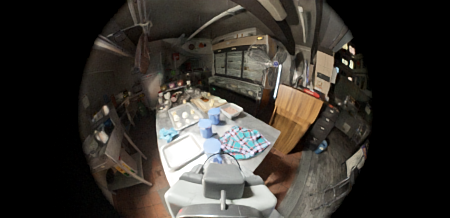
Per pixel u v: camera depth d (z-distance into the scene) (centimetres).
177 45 224.1
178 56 299.6
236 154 41.4
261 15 53.0
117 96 95.6
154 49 174.3
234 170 6.3
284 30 82.4
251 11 49.1
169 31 136.7
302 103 67.9
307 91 67.9
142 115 196.0
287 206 38.7
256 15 55.8
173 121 64.1
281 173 87.0
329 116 67.0
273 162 106.5
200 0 48.9
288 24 85.5
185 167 34.1
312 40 90.8
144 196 35.8
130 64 130.5
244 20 125.5
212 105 84.3
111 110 35.0
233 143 47.7
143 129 153.5
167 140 42.7
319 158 81.9
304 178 65.5
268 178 85.0
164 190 59.7
